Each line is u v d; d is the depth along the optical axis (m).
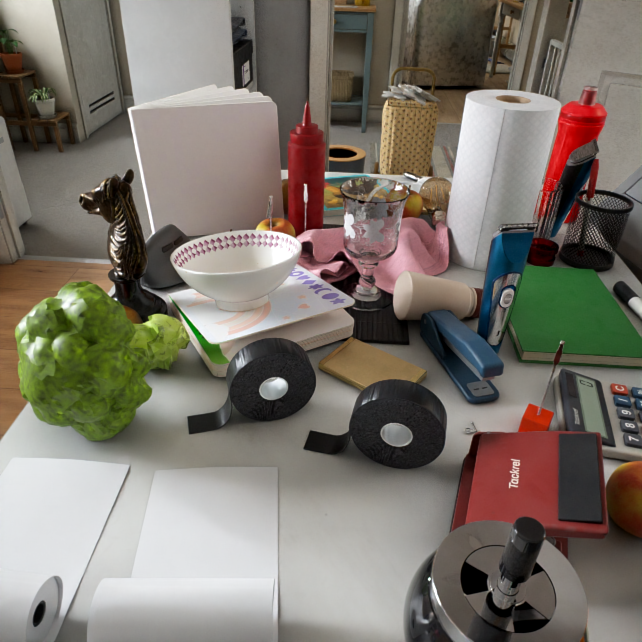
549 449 0.444
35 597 0.363
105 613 0.341
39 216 2.722
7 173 2.428
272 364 0.520
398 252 0.803
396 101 2.776
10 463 0.504
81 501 0.471
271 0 1.733
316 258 0.789
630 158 1.776
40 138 3.703
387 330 0.688
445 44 5.154
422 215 0.994
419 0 5.005
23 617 0.346
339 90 3.957
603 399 0.575
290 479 0.499
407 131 2.849
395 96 2.789
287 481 0.497
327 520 0.464
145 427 0.547
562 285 0.764
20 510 0.462
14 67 3.326
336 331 0.656
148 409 0.568
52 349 0.466
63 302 0.480
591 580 0.424
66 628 0.385
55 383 0.465
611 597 0.413
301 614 0.398
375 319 0.707
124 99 4.347
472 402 0.583
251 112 0.807
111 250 0.635
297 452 0.525
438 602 0.283
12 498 0.472
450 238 0.843
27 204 2.597
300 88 1.874
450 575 0.295
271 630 0.347
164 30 1.434
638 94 1.683
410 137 2.861
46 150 3.568
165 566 0.425
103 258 2.380
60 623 0.387
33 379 0.466
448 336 0.623
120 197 0.589
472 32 5.139
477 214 0.789
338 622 0.394
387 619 0.396
